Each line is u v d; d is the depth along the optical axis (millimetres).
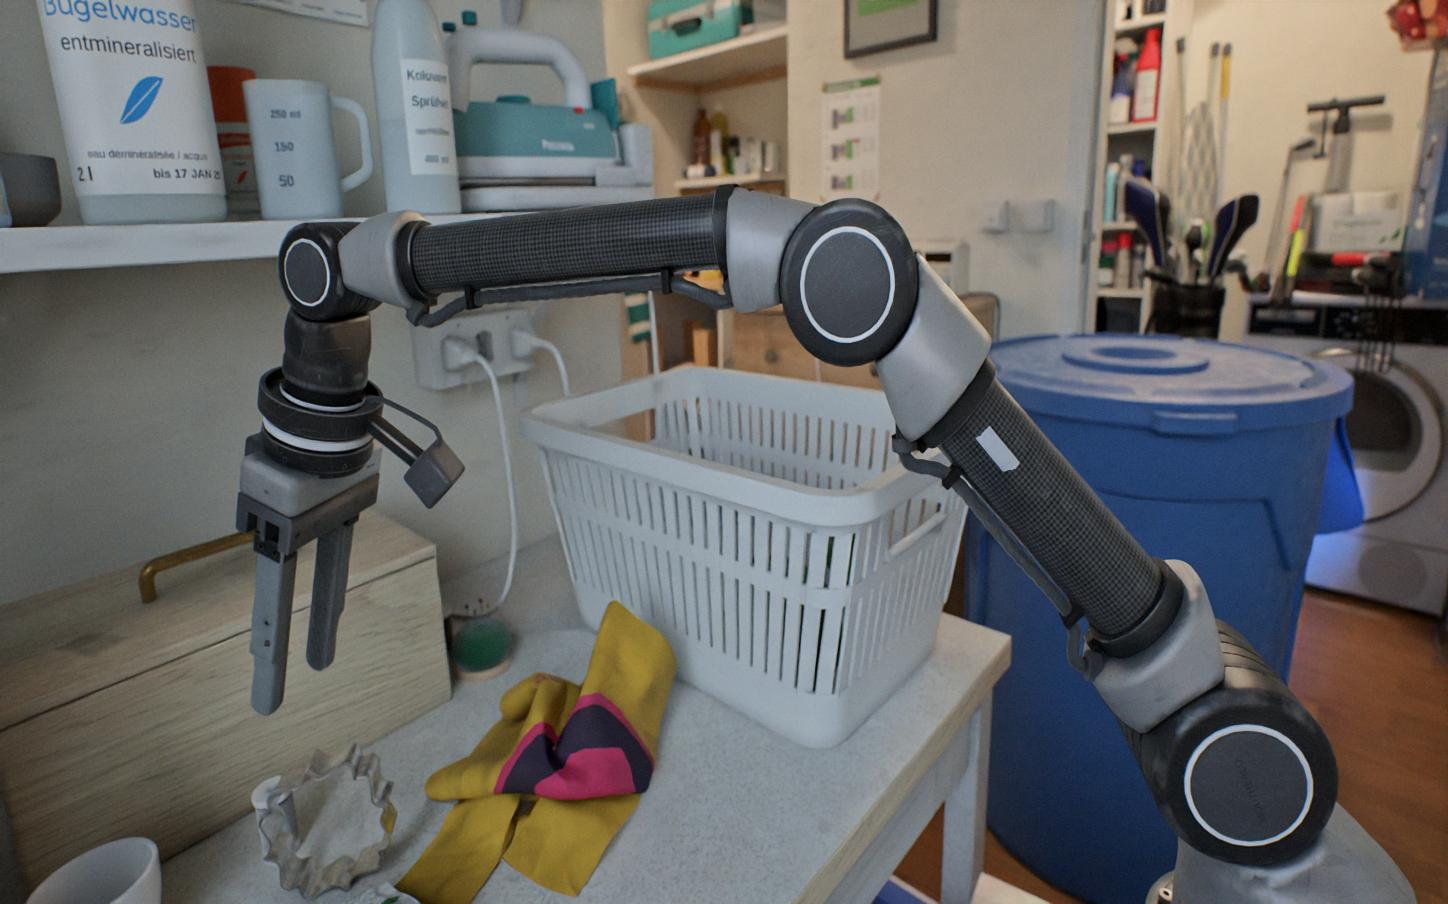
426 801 562
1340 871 319
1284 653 1399
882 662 624
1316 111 2727
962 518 689
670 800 554
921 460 356
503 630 731
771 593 573
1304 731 311
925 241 2125
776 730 616
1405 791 1676
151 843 457
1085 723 1356
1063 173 1839
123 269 670
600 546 728
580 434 677
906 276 319
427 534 929
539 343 897
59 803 469
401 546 653
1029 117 1872
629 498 670
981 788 762
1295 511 1214
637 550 685
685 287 366
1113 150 3226
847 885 569
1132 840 1363
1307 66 2761
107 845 459
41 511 646
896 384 331
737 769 582
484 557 997
